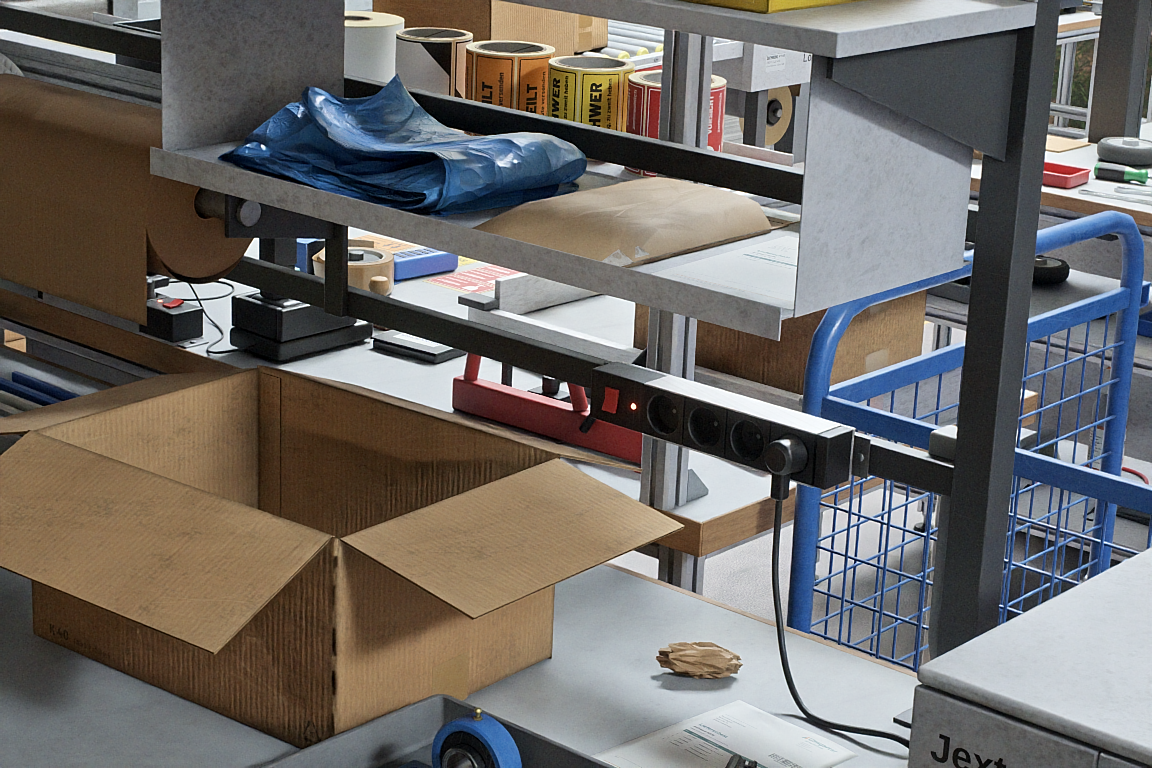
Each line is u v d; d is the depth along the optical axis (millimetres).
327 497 2423
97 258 2556
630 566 4816
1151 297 4550
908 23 1832
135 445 2331
